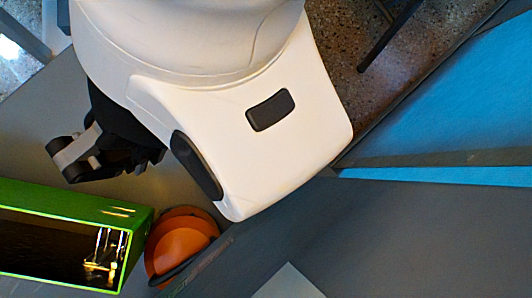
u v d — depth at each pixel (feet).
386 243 0.612
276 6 0.540
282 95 0.707
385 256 0.584
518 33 4.230
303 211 1.067
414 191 0.685
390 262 0.561
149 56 0.604
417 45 5.810
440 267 0.474
